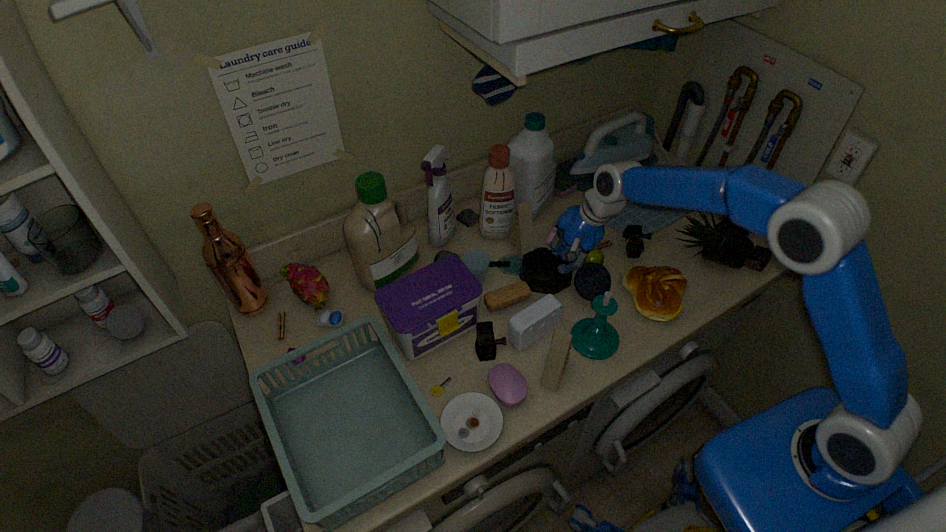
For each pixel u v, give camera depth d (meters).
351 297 1.106
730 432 0.758
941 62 0.804
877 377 0.558
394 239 1.044
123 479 1.340
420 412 0.893
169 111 0.802
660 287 1.053
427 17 0.947
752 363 1.597
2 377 0.757
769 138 1.212
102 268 0.741
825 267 0.557
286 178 1.017
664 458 1.768
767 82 1.152
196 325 1.100
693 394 1.506
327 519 0.794
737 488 0.696
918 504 0.422
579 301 1.093
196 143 0.866
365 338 1.034
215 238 0.915
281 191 1.031
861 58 0.945
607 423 1.284
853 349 0.573
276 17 0.800
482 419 0.905
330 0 0.829
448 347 1.017
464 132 1.193
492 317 1.066
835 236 0.531
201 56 0.772
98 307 0.869
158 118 0.799
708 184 0.680
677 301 1.036
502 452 0.879
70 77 0.680
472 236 1.231
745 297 1.103
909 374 1.110
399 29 0.934
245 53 0.808
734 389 1.723
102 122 0.750
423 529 0.921
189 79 0.788
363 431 0.896
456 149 1.215
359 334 0.962
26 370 0.843
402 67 0.992
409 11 0.920
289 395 0.944
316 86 0.918
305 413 0.920
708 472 0.727
